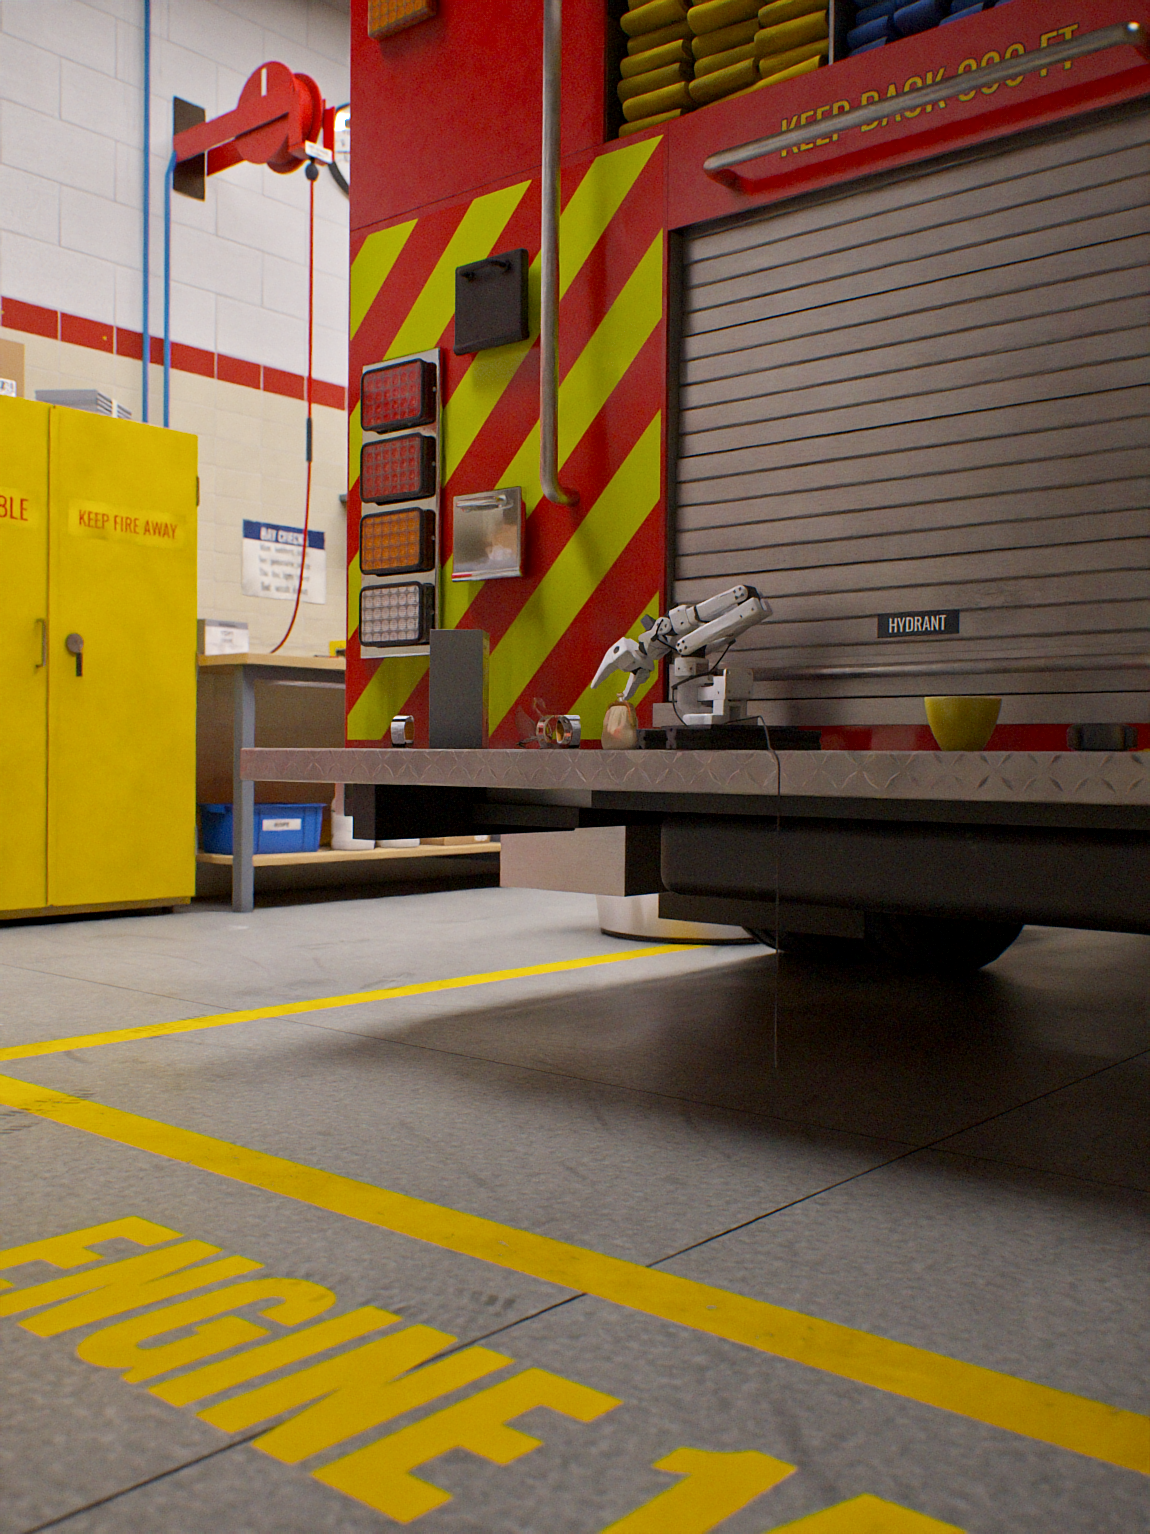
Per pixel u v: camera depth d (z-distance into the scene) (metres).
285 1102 2.269
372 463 2.798
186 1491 1.068
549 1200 1.779
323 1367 1.285
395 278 2.804
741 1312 1.423
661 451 2.388
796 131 2.127
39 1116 2.166
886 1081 2.458
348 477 2.898
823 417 2.224
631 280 2.426
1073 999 3.329
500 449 2.624
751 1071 2.527
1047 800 1.678
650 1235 1.652
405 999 3.241
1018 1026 2.982
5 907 4.434
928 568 2.097
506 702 2.617
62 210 5.077
